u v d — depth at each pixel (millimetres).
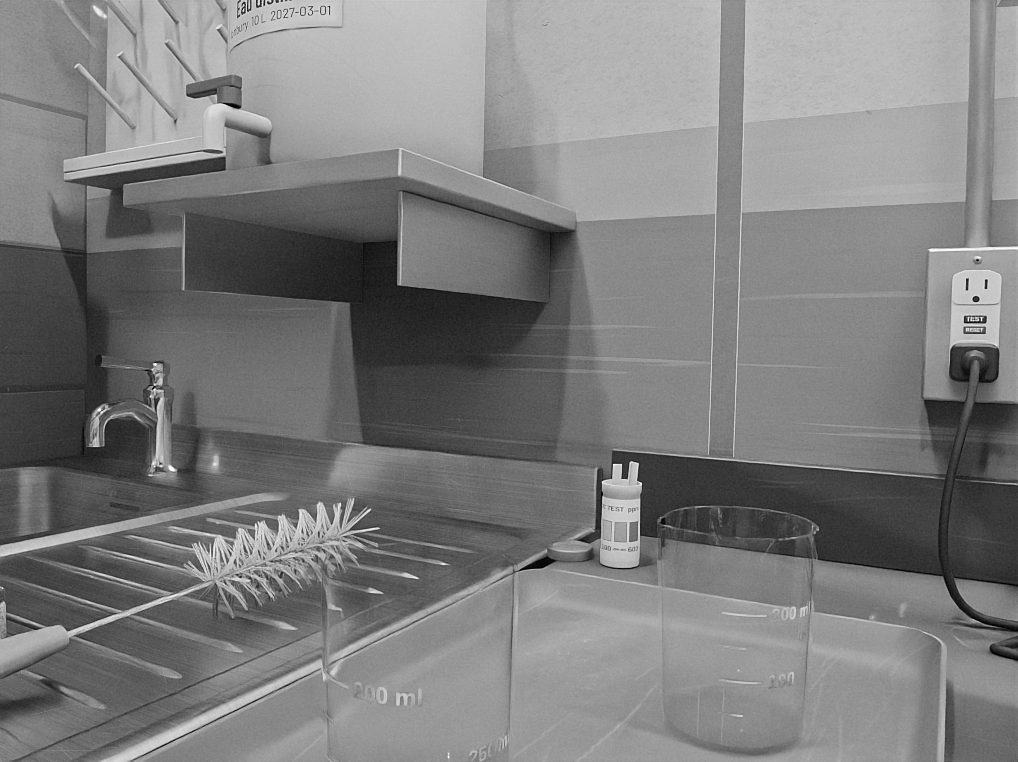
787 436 704
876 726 370
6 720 375
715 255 729
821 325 687
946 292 598
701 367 740
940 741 311
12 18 1065
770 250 706
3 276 1075
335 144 617
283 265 815
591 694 402
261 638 494
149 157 992
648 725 370
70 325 1163
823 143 681
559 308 808
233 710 386
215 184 629
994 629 509
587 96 785
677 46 740
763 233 708
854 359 675
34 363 1118
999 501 609
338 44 613
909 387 655
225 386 1044
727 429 729
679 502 733
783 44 694
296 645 468
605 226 781
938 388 603
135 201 678
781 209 700
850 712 385
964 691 415
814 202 687
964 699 406
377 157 551
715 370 733
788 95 694
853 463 678
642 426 769
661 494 742
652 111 754
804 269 693
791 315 699
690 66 735
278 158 627
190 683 426
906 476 641
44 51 1107
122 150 1018
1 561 640
